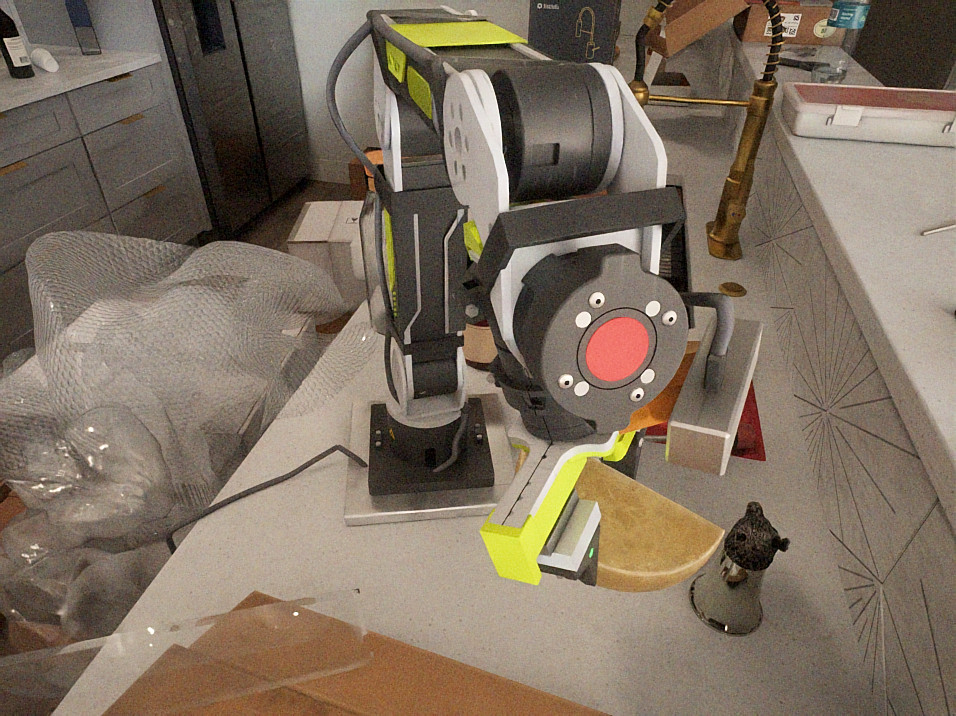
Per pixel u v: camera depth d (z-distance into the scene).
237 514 0.697
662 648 0.578
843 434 0.686
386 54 0.403
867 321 0.585
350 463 0.738
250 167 3.227
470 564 0.648
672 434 0.266
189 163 2.937
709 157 1.679
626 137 0.264
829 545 0.673
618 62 2.634
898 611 0.525
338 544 0.666
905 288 0.604
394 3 3.308
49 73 2.337
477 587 0.626
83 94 2.344
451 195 0.517
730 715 0.532
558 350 0.229
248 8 3.022
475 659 0.567
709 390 0.276
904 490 0.543
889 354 0.531
